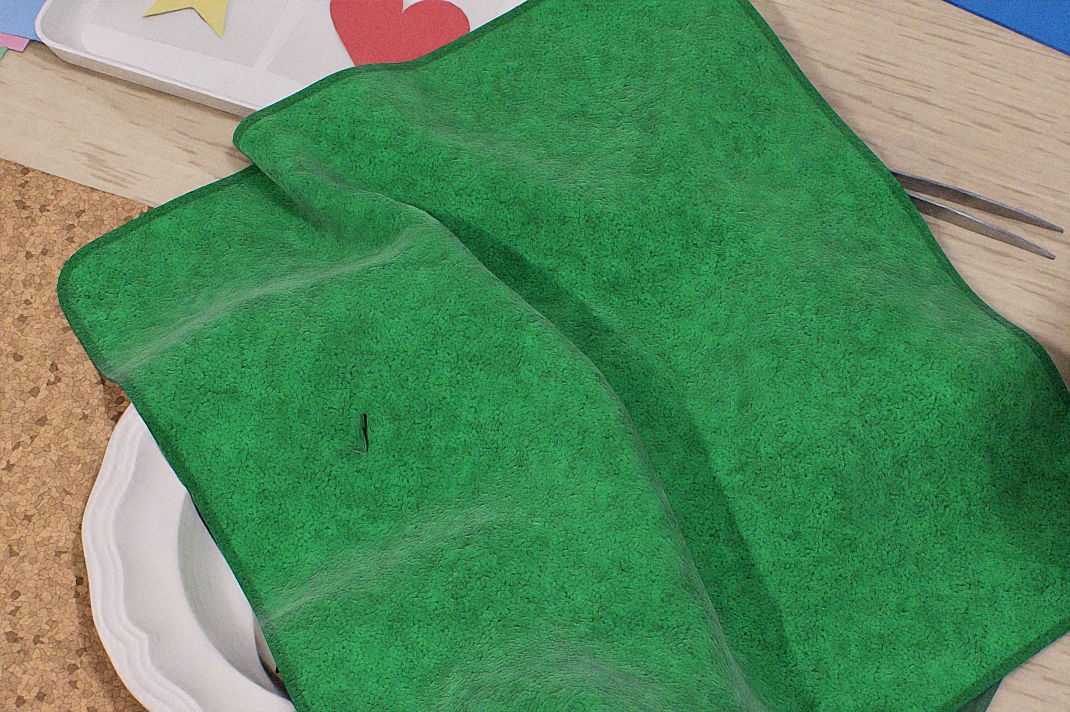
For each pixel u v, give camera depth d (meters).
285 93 0.742
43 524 0.654
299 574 0.634
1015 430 0.666
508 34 0.751
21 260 0.704
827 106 0.730
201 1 0.761
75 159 0.730
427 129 0.714
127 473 0.625
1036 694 0.629
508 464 0.640
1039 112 0.742
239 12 0.761
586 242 0.697
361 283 0.656
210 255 0.703
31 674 0.628
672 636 0.593
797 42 0.758
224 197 0.717
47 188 0.720
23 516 0.655
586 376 0.638
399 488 0.643
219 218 0.711
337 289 0.654
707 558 0.647
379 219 0.685
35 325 0.691
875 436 0.654
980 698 0.627
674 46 0.737
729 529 0.652
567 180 0.704
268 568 0.636
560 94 0.737
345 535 0.640
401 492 0.643
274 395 0.638
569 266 0.699
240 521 0.638
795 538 0.645
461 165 0.705
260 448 0.636
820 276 0.683
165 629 0.604
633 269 0.696
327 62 0.749
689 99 0.720
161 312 0.690
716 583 0.643
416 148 0.708
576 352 0.644
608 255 0.697
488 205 0.701
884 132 0.737
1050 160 0.731
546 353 0.643
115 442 0.629
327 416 0.635
